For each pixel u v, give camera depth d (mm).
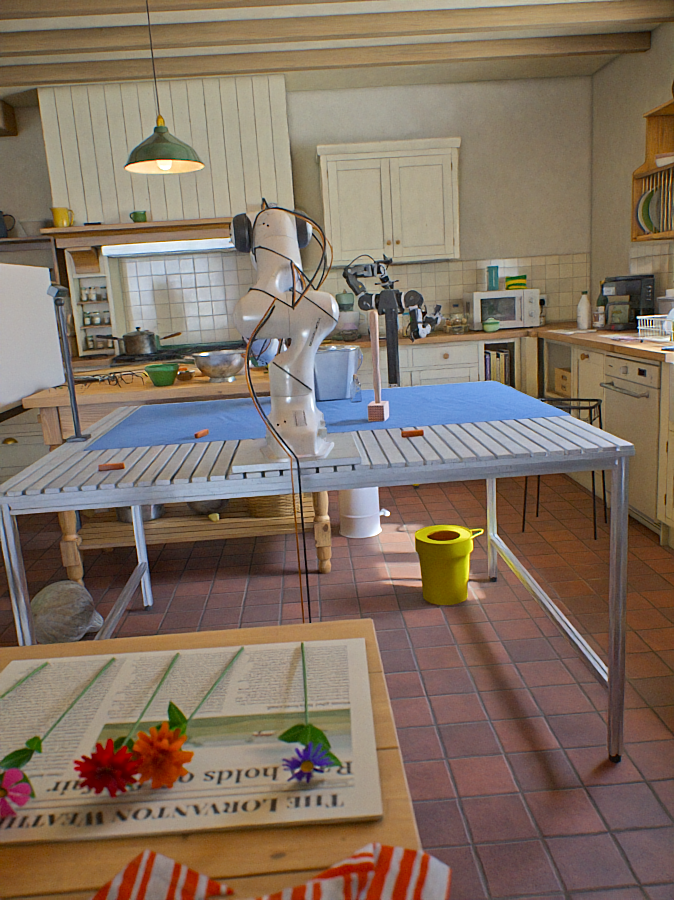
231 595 3215
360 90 5180
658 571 3177
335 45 4241
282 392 1804
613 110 4936
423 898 636
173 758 790
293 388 1799
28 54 3780
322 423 1845
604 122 5091
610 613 1891
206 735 889
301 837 719
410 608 2972
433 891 644
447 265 5456
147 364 4669
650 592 2976
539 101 5253
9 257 5303
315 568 3464
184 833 733
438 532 3080
